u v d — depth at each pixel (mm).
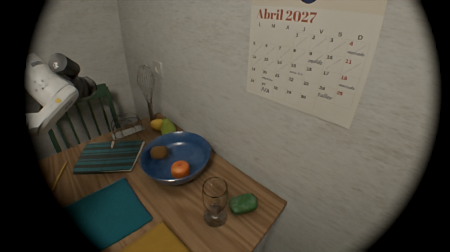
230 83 620
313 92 433
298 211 582
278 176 597
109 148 724
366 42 327
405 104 314
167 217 495
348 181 436
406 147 328
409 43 283
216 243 438
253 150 641
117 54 1202
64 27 912
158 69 944
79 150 703
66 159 646
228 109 666
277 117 531
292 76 457
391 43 304
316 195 515
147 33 918
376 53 327
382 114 348
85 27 1002
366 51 332
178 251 406
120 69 1248
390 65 316
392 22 293
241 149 684
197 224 483
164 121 793
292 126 506
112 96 1259
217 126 744
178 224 479
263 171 639
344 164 433
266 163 617
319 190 504
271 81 503
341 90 388
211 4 572
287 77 467
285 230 655
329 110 420
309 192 530
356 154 406
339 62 373
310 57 411
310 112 454
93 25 1033
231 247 430
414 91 297
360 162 404
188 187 596
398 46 298
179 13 694
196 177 637
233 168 683
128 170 633
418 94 293
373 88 347
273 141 568
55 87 278
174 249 410
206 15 601
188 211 518
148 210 508
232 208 509
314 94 433
